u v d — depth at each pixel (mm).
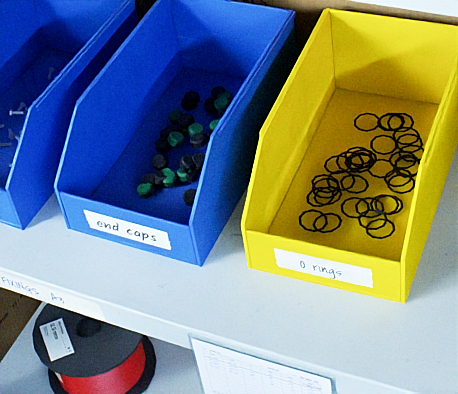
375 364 660
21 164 786
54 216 813
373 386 651
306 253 705
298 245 703
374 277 691
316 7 864
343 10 835
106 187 827
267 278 733
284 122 767
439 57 822
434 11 451
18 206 792
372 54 848
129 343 1040
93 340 1049
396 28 822
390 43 834
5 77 943
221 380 725
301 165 817
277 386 697
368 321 689
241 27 879
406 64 840
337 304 705
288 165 791
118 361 1023
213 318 710
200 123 875
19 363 1124
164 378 1084
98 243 783
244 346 689
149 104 892
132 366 1062
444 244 735
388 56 843
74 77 834
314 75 824
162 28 893
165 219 738
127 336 1048
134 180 829
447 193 775
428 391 637
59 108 822
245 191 808
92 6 927
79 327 1071
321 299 711
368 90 874
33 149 798
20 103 912
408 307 694
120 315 736
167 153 850
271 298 718
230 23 882
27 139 788
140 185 813
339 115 859
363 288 703
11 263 777
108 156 838
